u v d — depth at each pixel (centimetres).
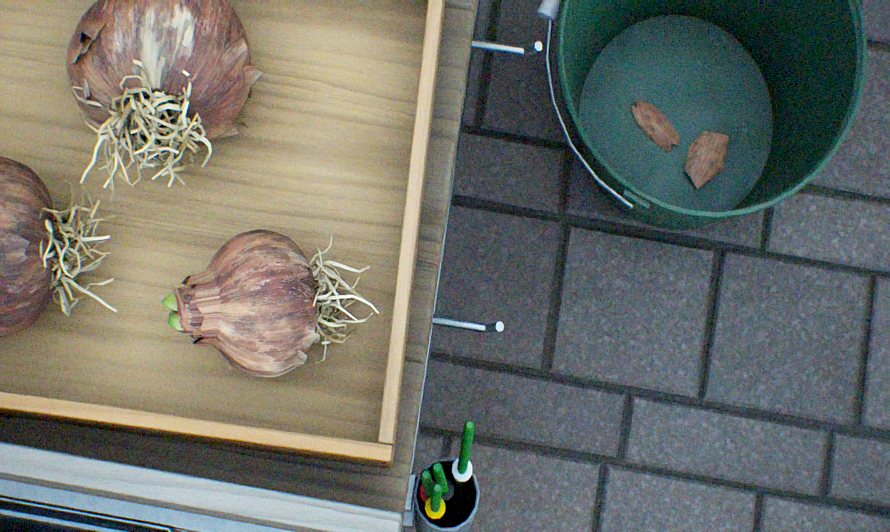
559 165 210.9
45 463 114.8
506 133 211.9
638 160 210.6
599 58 212.2
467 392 207.2
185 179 121.9
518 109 211.8
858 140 211.6
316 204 121.7
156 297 120.8
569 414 207.0
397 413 117.2
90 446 120.0
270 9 123.5
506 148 211.1
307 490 119.7
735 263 209.4
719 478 206.5
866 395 207.6
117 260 121.1
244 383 120.0
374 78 122.9
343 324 117.0
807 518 205.6
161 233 121.4
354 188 121.9
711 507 205.6
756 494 206.4
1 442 115.0
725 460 206.5
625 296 209.0
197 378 120.1
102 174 121.9
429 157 122.8
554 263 209.7
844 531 205.4
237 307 113.4
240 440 115.2
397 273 116.8
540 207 210.4
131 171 121.9
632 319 208.7
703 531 205.3
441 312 208.6
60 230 115.1
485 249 209.6
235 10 123.5
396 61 123.1
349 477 119.9
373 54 123.2
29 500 145.9
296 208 121.7
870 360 208.1
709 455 206.6
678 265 209.6
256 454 120.0
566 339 208.3
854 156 211.3
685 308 208.9
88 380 120.0
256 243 114.7
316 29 123.4
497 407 207.0
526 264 209.4
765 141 211.0
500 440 207.0
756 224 210.1
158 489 114.7
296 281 114.2
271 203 121.7
